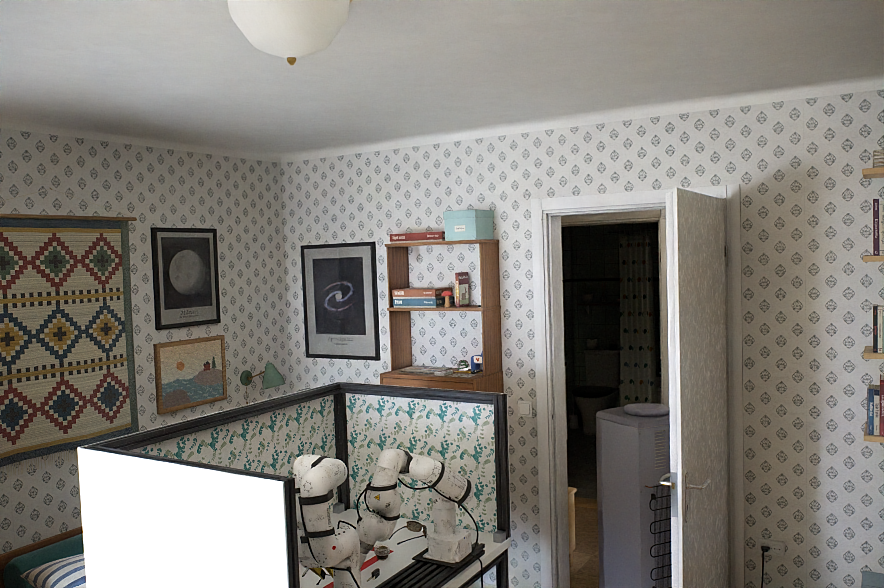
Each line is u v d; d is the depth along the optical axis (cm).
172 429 254.1
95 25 203.6
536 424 386.9
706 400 297.5
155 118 335.7
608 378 781.8
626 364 714.3
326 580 262.6
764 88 315.7
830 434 316.9
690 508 273.8
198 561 203.4
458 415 306.5
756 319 329.4
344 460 334.6
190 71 256.5
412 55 246.6
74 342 344.4
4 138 318.8
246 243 439.7
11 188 321.4
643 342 696.9
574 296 813.5
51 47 222.1
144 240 379.4
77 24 202.2
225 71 258.3
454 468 309.0
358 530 244.0
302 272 457.8
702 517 291.3
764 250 326.0
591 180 364.0
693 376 278.0
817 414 319.0
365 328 437.1
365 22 210.3
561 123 369.5
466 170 398.7
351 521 321.5
